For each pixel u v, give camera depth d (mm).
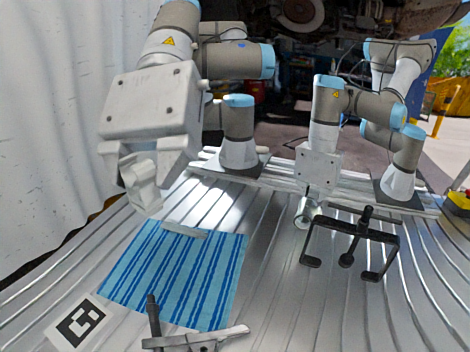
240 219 569
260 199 640
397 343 265
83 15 403
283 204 618
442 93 5194
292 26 1246
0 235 341
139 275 406
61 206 462
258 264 444
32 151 368
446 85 5079
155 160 803
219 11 1262
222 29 482
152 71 217
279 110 4297
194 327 314
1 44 299
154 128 196
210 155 814
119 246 472
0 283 1013
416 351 256
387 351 254
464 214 494
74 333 276
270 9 1207
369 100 406
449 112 5332
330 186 465
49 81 369
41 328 283
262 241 501
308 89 5500
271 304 369
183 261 448
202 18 1335
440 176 2093
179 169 208
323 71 7885
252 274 421
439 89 5180
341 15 1352
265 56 341
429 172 2188
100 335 277
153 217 569
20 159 339
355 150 2726
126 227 530
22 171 345
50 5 338
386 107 373
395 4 1327
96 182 571
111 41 492
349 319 302
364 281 371
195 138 221
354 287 364
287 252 469
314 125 446
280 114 4051
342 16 1347
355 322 295
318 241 491
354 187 638
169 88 205
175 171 204
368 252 441
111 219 552
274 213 586
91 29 431
